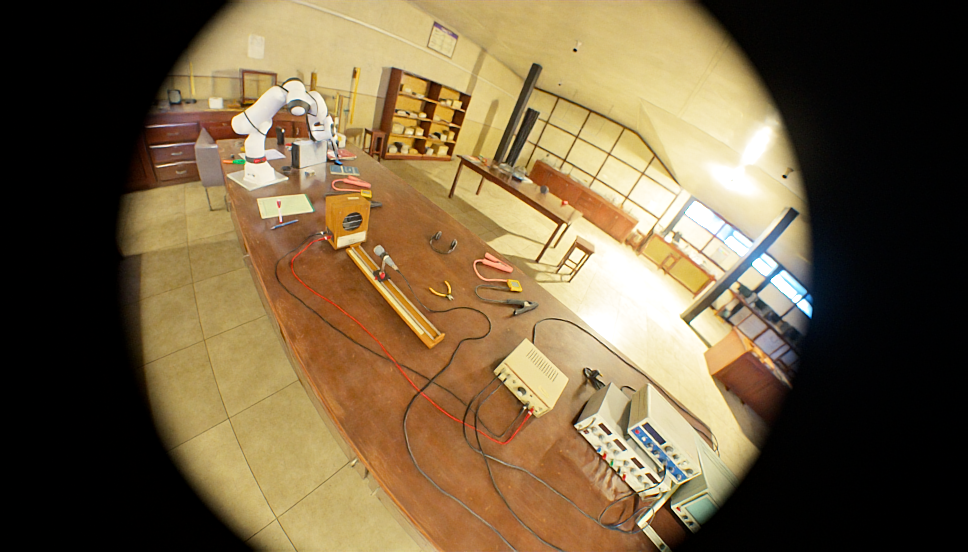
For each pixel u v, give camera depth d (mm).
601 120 6290
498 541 445
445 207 3913
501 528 471
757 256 2987
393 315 894
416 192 1833
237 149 1424
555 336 1123
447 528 444
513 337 1025
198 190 2097
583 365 1031
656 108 3224
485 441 648
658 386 1073
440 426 643
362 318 832
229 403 1007
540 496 557
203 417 891
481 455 612
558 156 7463
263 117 999
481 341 948
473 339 942
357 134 4273
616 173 6525
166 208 1723
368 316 848
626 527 517
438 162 5901
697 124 2761
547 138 7508
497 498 529
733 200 3873
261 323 1434
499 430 688
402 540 865
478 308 1090
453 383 767
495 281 1298
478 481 553
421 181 4460
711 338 4036
